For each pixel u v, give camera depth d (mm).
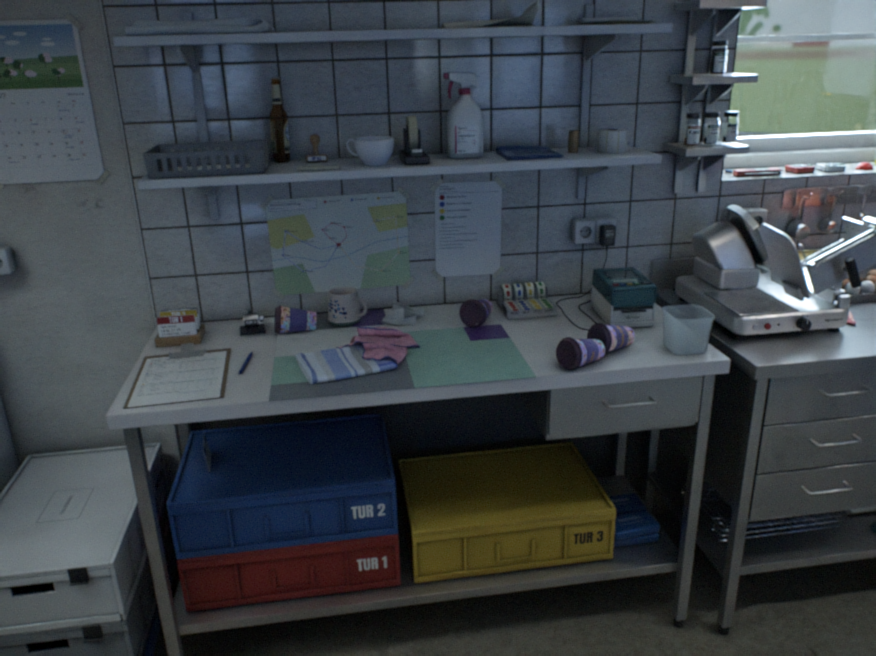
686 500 2105
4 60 1949
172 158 1868
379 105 2135
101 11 1944
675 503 2480
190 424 2393
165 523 2362
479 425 2559
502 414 2557
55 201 2093
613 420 1947
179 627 2006
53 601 1822
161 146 2038
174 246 2185
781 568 2199
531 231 2339
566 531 2149
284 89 2081
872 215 2505
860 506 2116
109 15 1951
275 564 2043
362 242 2267
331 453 2156
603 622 2278
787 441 1994
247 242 2214
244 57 2036
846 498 2096
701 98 2274
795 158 2610
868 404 1992
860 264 1976
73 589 1819
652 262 2429
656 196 2363
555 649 2182
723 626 2201
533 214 2321
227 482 2024
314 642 2231
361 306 2339
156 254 2185
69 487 2138
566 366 1861
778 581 2430
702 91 2152
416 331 2154
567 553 2186
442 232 2295
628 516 2319
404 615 2328
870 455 2055
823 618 2271
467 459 2441
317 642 2231
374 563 2093
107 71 1998
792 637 2202
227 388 1823
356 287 2314
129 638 1886
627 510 2353
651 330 2117
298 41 1805
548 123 2228
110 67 1993
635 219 2379
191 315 2094
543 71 2172
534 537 2147
